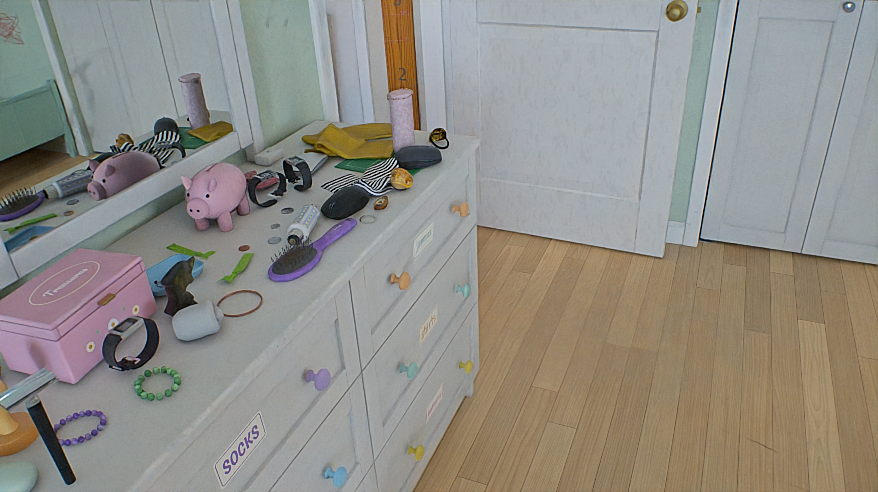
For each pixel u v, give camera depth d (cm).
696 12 206.2
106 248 114.4
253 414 89.3
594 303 229.7
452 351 161.9
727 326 214.6
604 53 224.7
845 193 232.6
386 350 125.1
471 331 175.3
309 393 102.4
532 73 239.2
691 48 211.8
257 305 96.8
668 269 246.3
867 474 160.0
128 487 68.3
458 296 161.9
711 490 158.9
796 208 241.5
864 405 180.4
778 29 216.3
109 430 75.6
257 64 148.1
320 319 100.4
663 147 231.2
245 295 99.3
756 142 236.3
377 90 284.6
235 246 112.8
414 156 136.3
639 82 224.4
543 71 237.1
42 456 72.4
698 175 245.3
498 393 192.7
